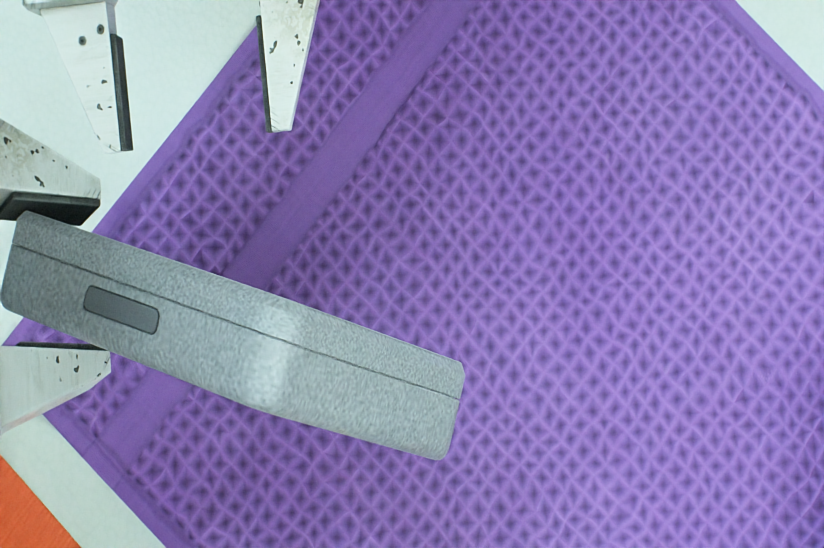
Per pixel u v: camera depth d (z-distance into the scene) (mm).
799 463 685
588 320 694
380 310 696
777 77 708
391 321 695
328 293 697
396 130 707
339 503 685
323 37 713
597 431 688
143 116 711
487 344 693
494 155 705
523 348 693
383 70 710
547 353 693
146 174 705
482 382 691
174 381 692
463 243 700
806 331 693
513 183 703
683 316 694
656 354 692
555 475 685
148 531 686
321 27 713
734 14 713
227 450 688
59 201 574
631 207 701
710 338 693
